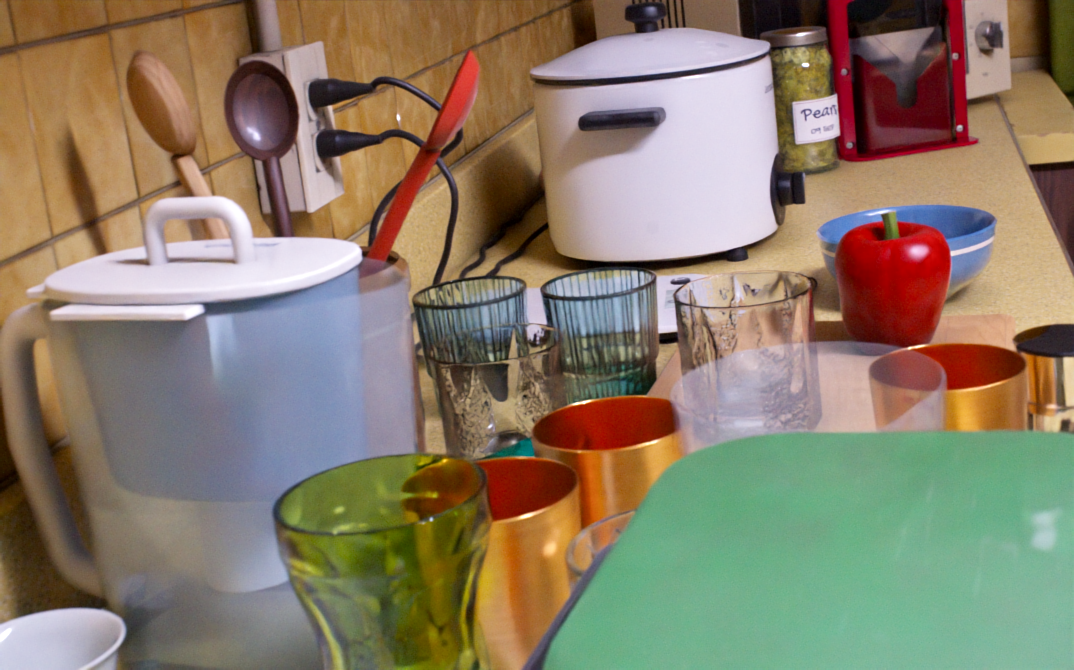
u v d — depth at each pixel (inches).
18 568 32.24
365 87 47.37
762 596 16.06
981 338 44.92
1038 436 19.53
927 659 14.43
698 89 58.76
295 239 30.76
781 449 20.07
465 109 35.96
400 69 61.78
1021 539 16.70
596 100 59.22
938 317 44.09
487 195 69.84
